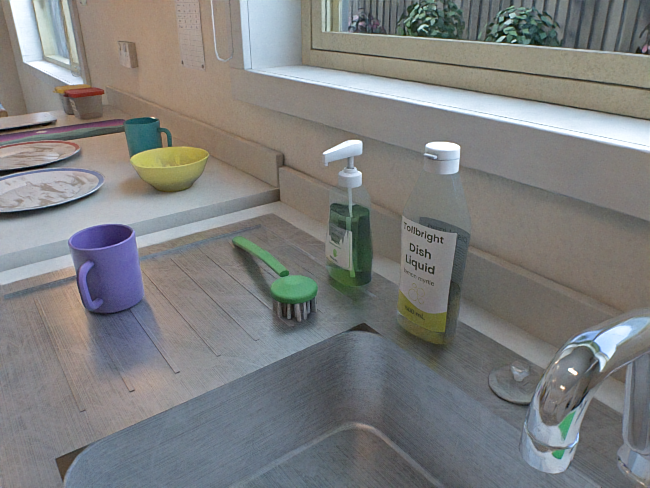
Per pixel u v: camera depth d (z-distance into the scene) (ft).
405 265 1.914
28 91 12.443
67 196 3.233
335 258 2.324
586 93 2.058
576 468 1.412
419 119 2.222
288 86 2.978
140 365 1.865
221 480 1.859
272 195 3.379
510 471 1.606
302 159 3.174
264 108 3.383
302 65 3.551
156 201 3.180
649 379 0.966
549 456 0.743
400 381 1.964
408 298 1.948
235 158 3.772
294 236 2.839
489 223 2.139
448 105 2.158
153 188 3.403
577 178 1.713
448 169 1.689
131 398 1.708
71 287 2.370
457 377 1.768
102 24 5.873
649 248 1.637
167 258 2.647
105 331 2.059
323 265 2.555
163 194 3.295
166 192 3.330
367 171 2.695
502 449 1.615
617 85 1.977
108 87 6.091
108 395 1.720
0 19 12.596
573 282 1.893
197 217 3.103
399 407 2.002
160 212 3.012
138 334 2.040
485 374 1.781
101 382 1.780
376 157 2.608
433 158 1.667
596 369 0.712
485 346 1.926
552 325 1.918
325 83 2.752
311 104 2.841
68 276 2.434
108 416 1.604
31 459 1.446
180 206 3.099
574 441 0.740
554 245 1.917
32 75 11.251
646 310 0.864
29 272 2.486
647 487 1.335
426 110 2.176
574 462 1.431
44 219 2.927
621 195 1.608
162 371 1.834
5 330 2.028
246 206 3.287
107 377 1.804
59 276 2.434
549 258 1.950
